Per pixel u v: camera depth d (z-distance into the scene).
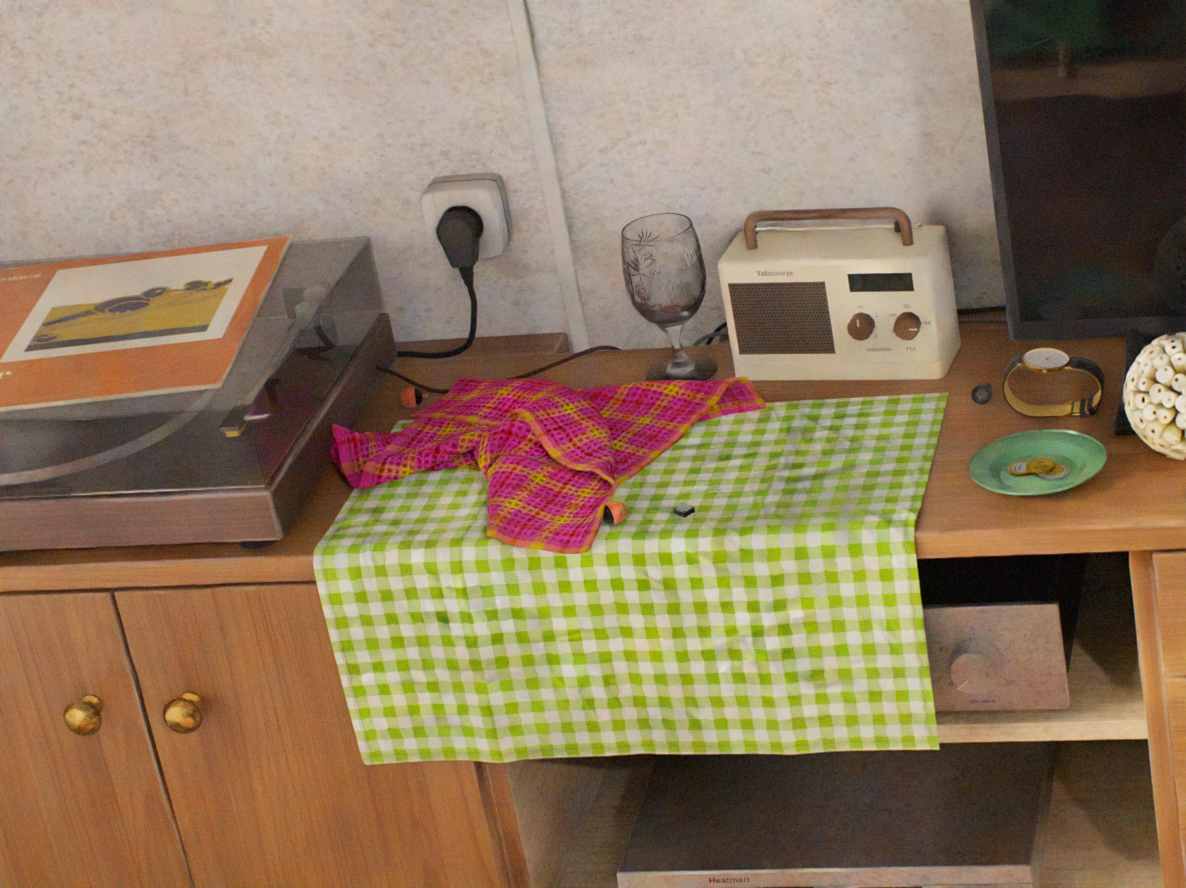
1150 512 2.345
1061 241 2.495
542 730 2.540
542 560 2.461
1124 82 2.416
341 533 2.540
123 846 2.708
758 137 2.709
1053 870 2.630
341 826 2.643
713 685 2.480
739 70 2.683
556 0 2.690
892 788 2.687
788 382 2.661
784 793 2.709
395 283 2.861
